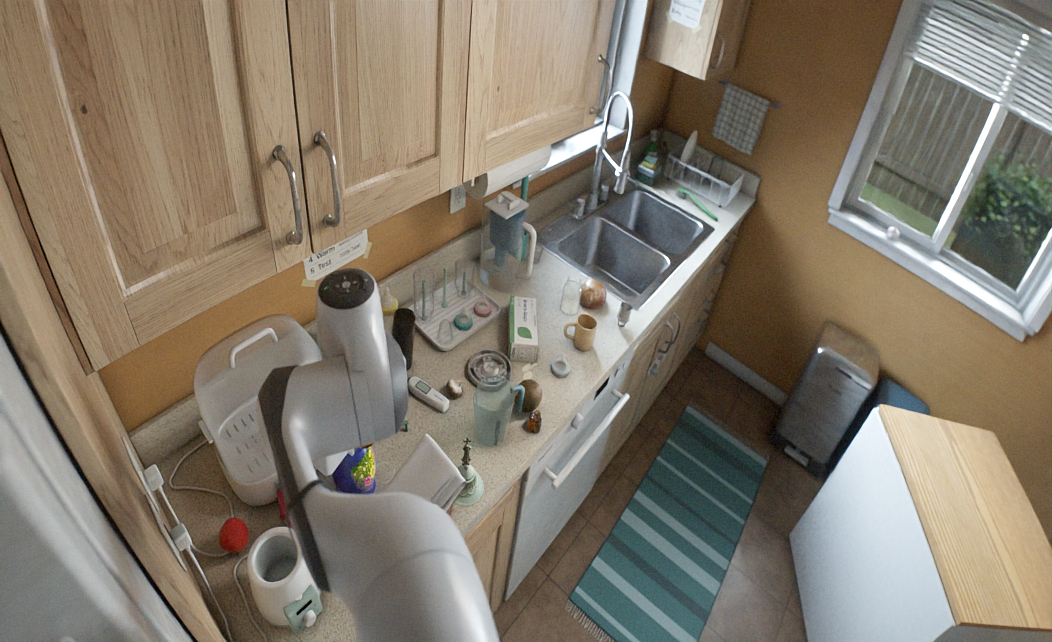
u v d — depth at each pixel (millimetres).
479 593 371
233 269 722
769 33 2195
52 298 513
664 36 2117
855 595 1633
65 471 328
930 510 1411
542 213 2028
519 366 1438
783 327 2672
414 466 1016
